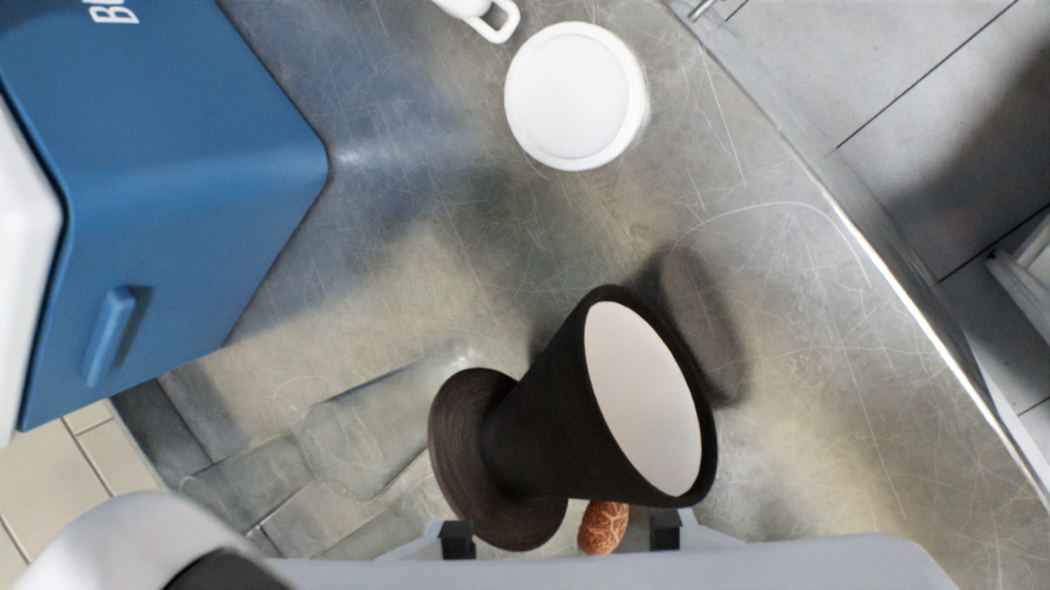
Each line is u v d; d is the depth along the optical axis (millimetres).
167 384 628
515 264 394
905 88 982
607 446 266
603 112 335
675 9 319
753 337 341
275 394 543
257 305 518
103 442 584
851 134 1049
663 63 317
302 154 410
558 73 339
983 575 316
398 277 439
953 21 913
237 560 62
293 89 431
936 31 930
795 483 354
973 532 313
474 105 373
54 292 309
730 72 307
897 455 322
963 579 322
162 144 328
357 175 428
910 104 987
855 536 164
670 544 203
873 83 1004
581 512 430
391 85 394
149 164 315
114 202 296
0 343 305
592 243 367
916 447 316
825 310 318
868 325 310
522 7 340
